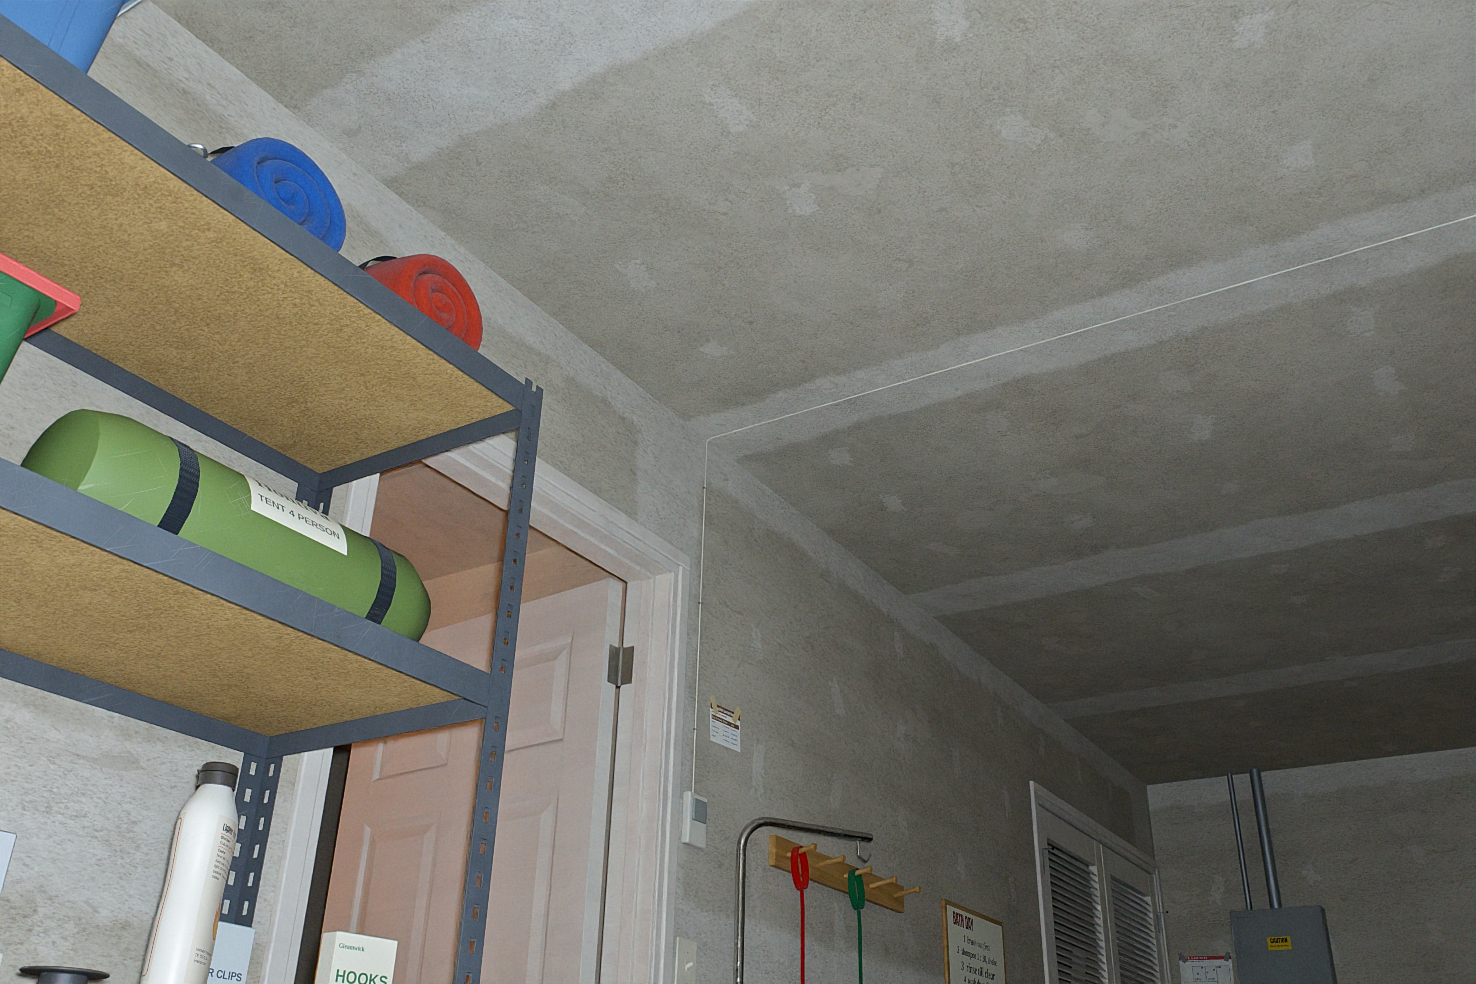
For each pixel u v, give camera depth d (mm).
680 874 2732
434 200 2459
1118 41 2074
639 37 2091
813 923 3153
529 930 2720
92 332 1744
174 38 2074
